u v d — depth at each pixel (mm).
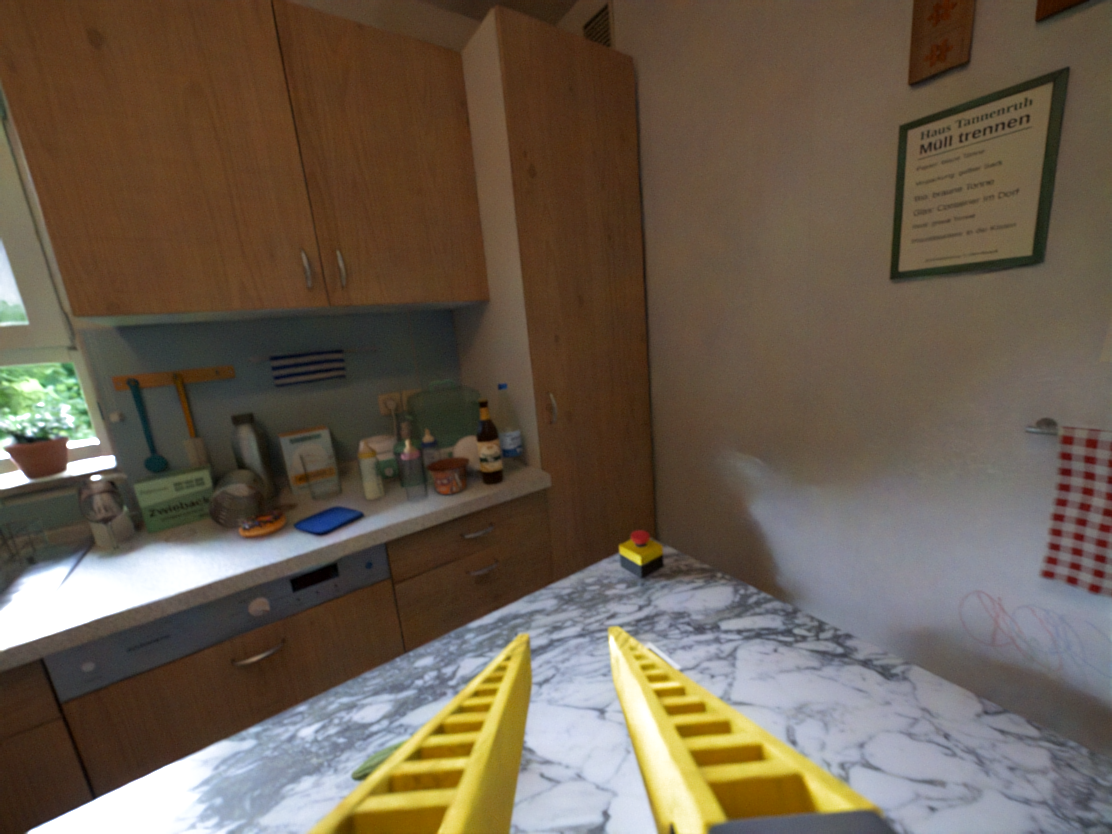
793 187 1139
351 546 1036
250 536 1069
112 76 907
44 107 859
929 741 533
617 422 1556
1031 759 503
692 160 1360
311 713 653
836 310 1111
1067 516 801
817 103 1059
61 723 809
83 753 832
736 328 1346
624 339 1530
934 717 563
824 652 683
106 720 846
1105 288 761
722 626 759
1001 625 963
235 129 1030
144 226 960
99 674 831
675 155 1405
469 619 1294
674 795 65
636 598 856
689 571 930
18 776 785
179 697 909
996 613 966
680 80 1342
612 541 1611
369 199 1214
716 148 1289
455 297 1390
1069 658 885
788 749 66
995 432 911
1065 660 890
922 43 873
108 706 845
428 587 1206
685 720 79
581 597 874
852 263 1063
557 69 1255
